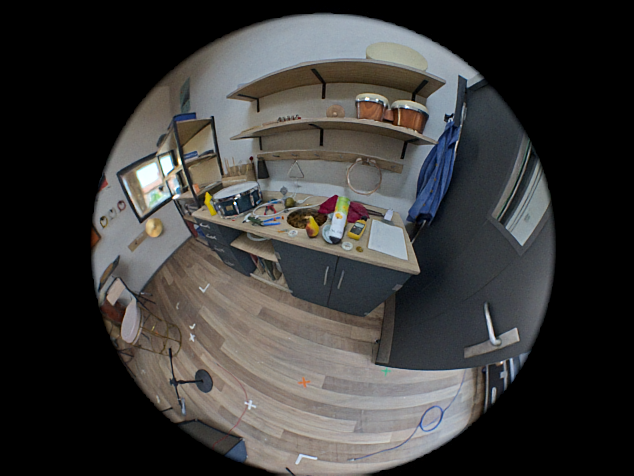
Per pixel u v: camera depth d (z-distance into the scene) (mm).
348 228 656
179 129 386
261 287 1283
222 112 552
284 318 1059
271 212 761
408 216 792
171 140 462
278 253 691
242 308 1069
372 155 675
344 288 736
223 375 527
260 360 733
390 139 559
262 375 634
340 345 899
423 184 618
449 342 262
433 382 466
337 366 758
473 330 181
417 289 699
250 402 412
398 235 634
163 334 505
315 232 546
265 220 666
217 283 1231
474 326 185
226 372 560
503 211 159
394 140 554
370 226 680
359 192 834
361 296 748
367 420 346
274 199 867
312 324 1039
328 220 706
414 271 460
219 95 399
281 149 803
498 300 126
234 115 592
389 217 738
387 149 612
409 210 754
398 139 539
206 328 808
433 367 256
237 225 645
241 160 935
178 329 651
